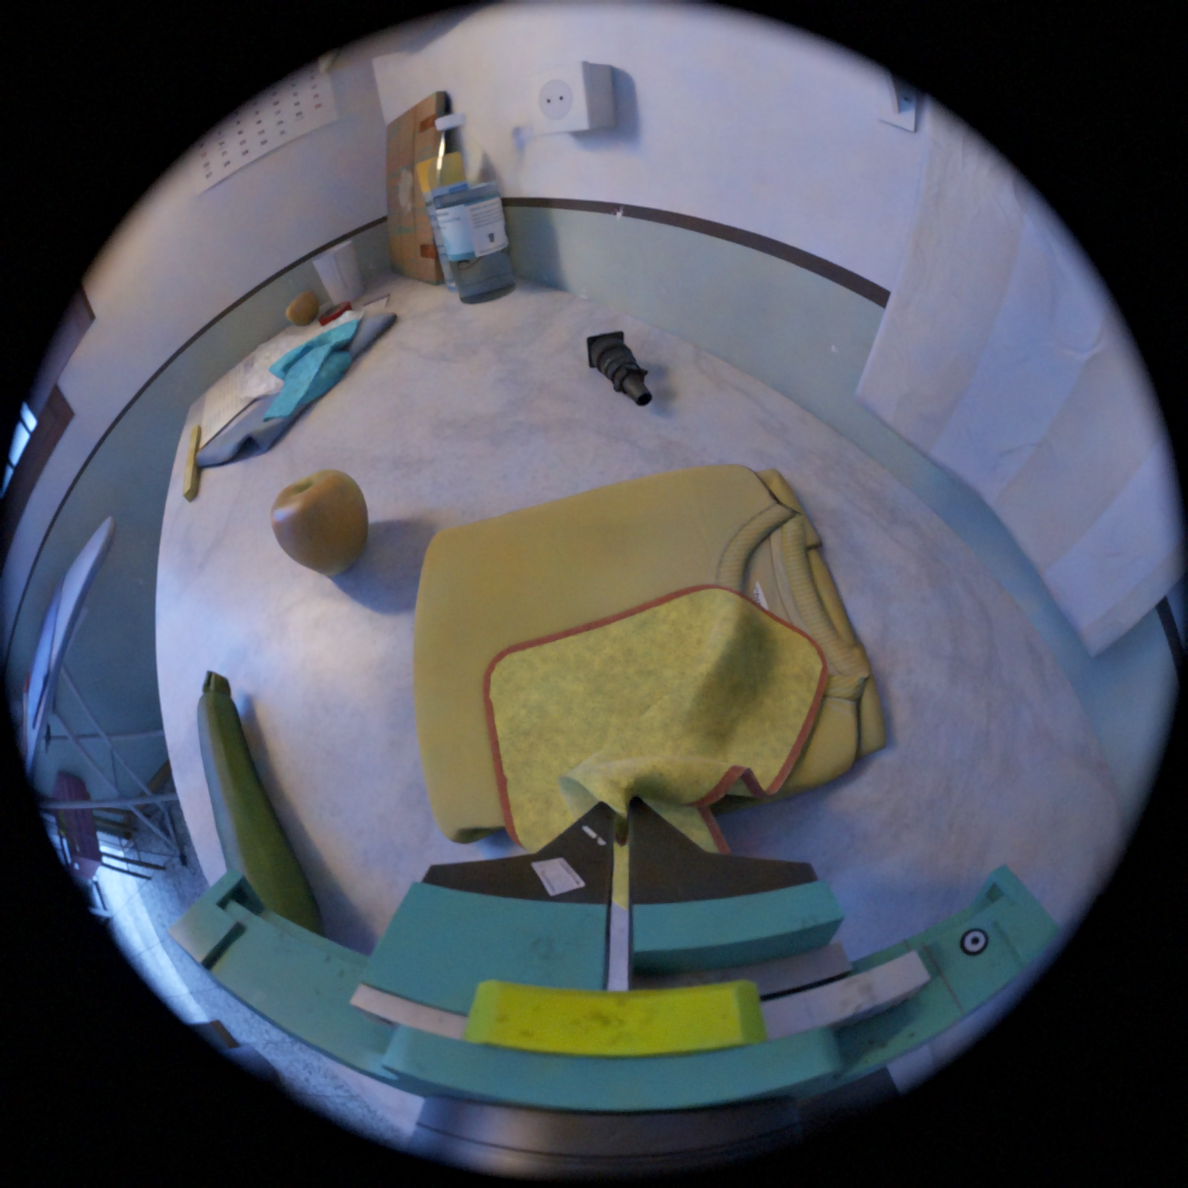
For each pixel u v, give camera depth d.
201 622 0.246
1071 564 0.112
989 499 0.160
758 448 0.279
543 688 0.193
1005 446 0.130
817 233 0.179
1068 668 0.162
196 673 0.223
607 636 0.203
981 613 0.203
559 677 0.196
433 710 0.191
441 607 0.215
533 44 0.115
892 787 0.164
